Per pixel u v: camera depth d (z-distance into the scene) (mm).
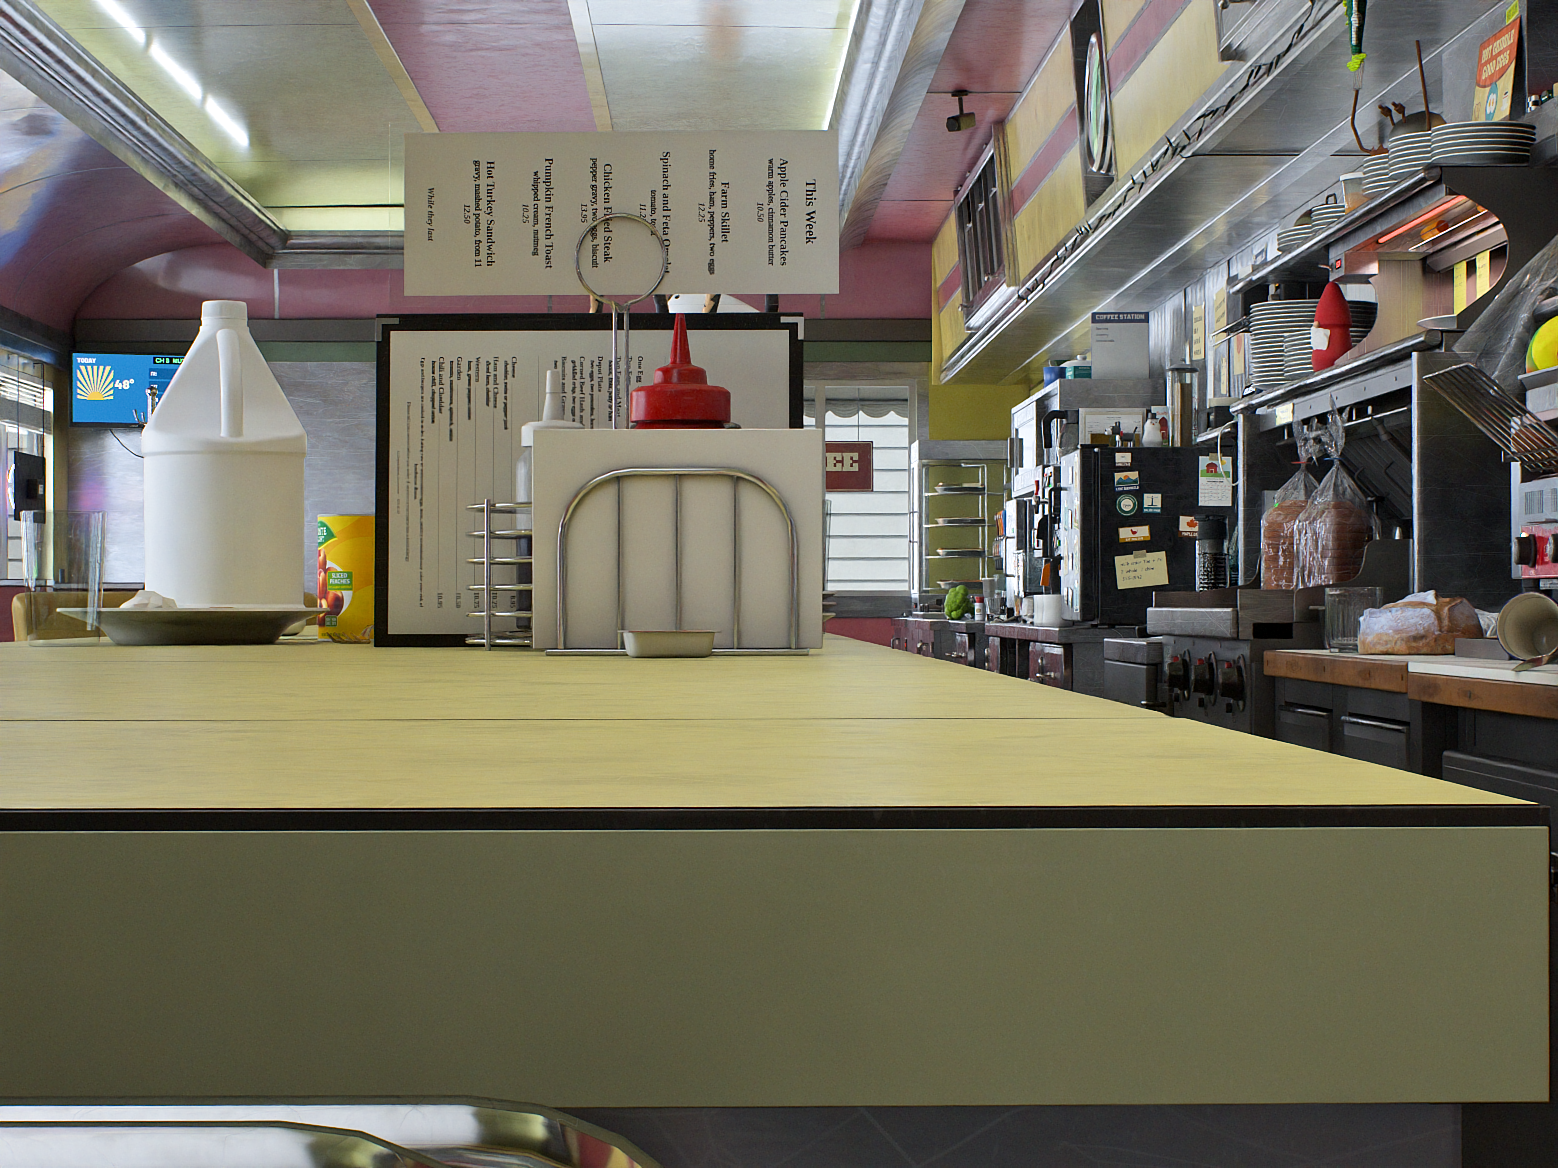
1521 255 4801
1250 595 4757
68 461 15448
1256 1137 467
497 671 1395
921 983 461
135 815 459
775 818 461
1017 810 462
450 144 2081
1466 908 463
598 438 1807
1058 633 8732
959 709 885
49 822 459
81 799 481
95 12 10244
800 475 1806
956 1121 467
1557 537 3837
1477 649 3946
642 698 993
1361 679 3998
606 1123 465
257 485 2936
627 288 2077
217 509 2924
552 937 460
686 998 461
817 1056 461
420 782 526
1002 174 11517
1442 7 5591
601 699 983
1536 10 5408
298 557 2981
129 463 15454
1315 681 4311
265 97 12019
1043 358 13521
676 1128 466
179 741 685
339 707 910
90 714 855
